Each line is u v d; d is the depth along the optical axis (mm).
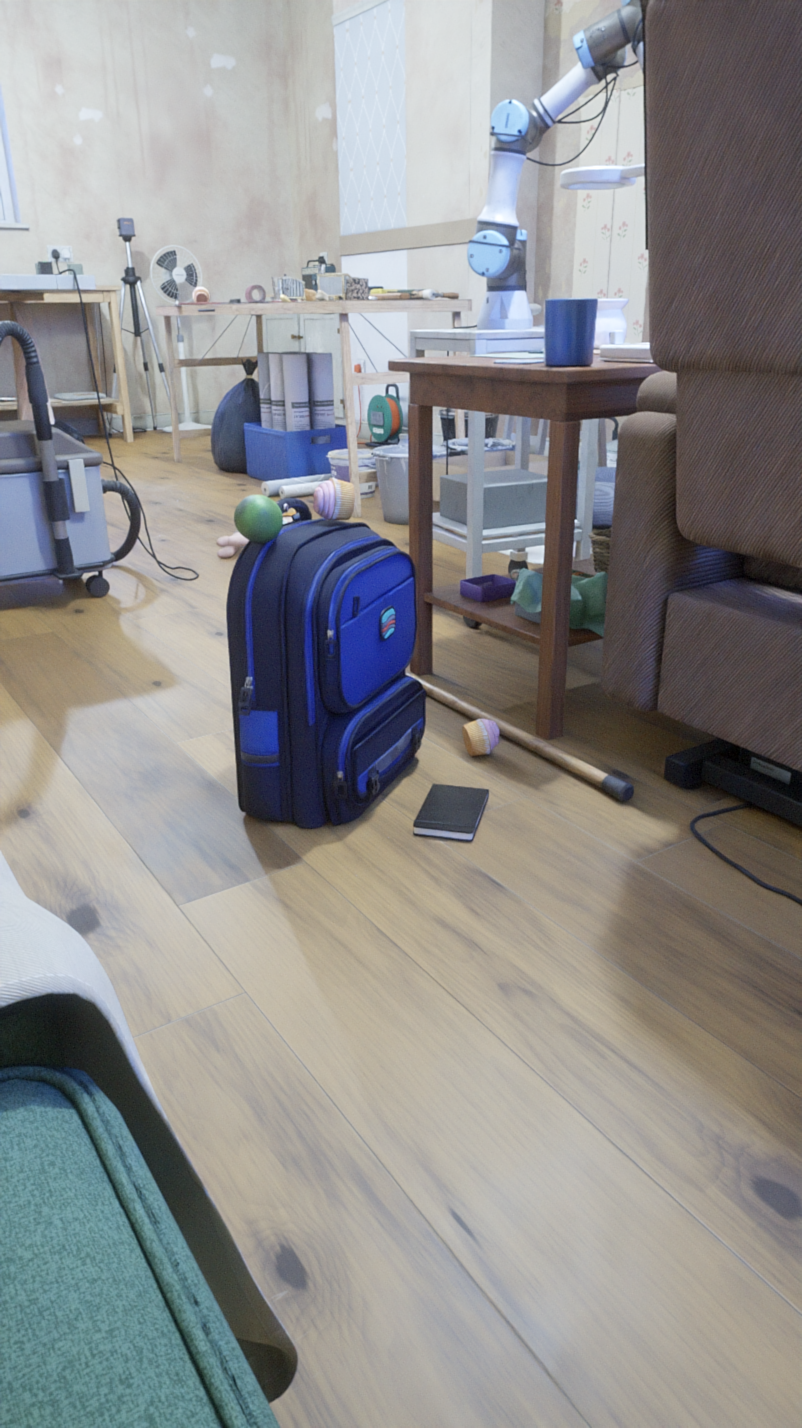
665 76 1107
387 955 1133
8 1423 261
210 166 6082
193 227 6142
